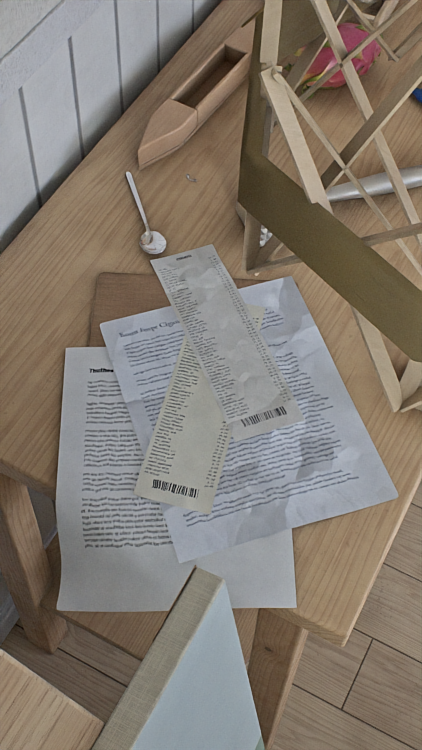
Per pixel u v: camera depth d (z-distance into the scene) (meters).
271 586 0.837
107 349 0.973
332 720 1.536
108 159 1.135
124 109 1.228
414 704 1.552
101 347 0.975
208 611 0.427
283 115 0.571
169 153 1.140
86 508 0.874
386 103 0.617
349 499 0.885
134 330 0.988
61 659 1.587
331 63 1.157
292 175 1.123
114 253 1.052
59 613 1.408
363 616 1.634
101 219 1.081
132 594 0.858
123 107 1.223
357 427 0.929
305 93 0.745
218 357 0.967
